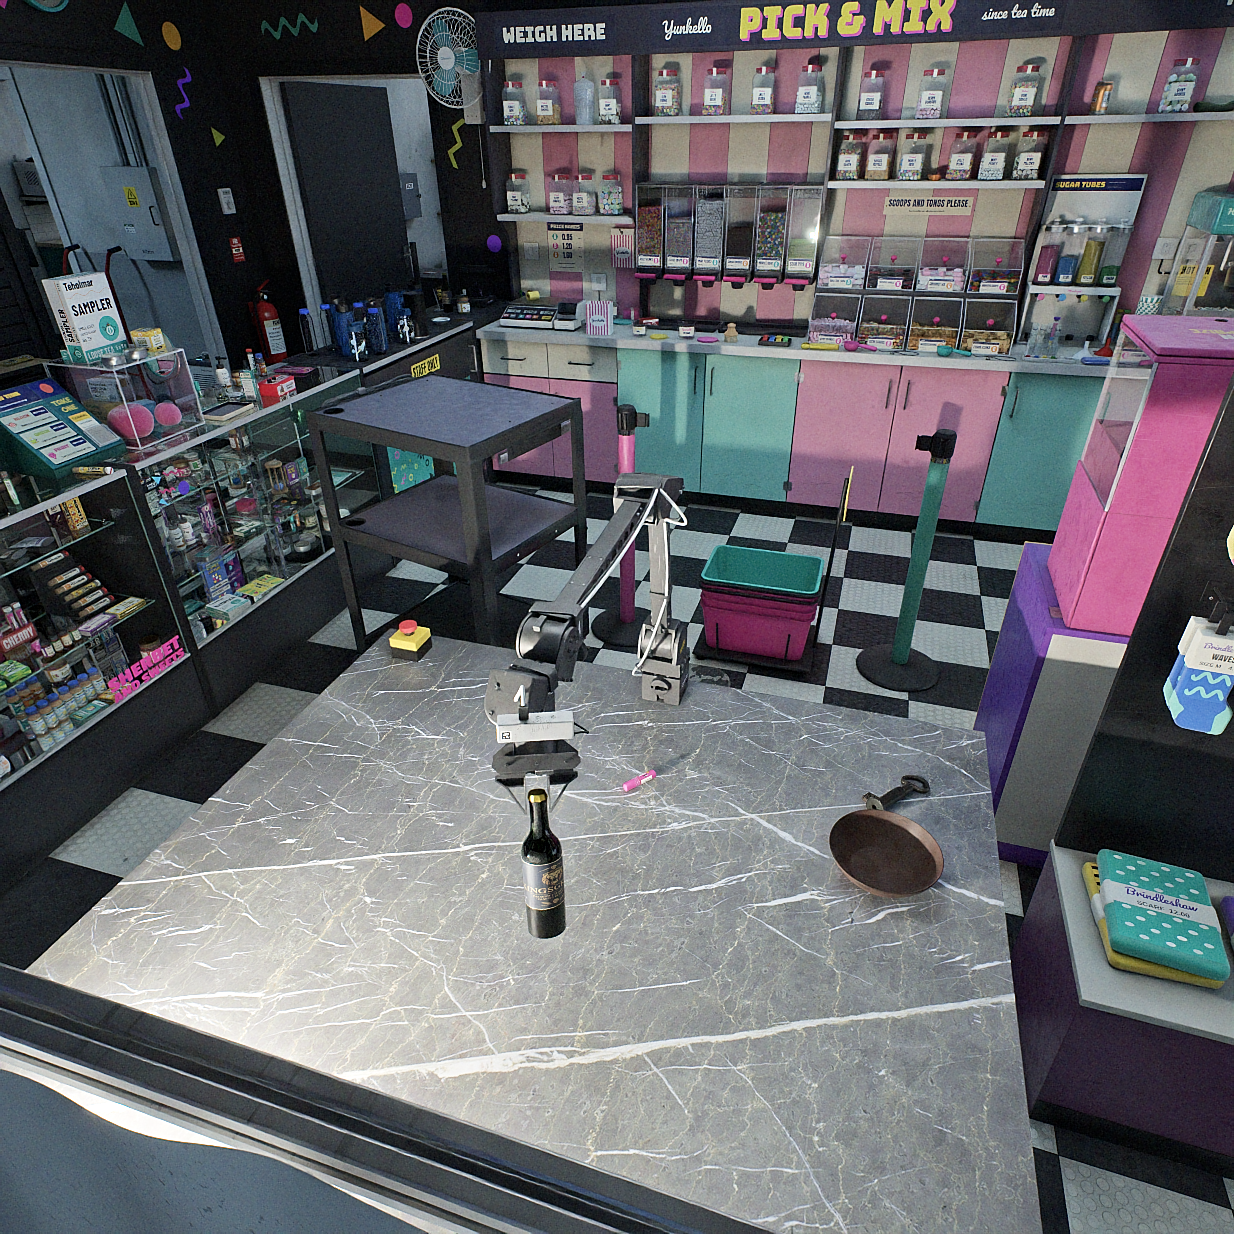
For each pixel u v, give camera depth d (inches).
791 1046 42.38
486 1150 13.62
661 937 48.08
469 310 173.22
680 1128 38.99
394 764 61.42
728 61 151.46
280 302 206.23
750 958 46.83
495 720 38.91
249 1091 14.77
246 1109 14.24
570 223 174.39
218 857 53.77
